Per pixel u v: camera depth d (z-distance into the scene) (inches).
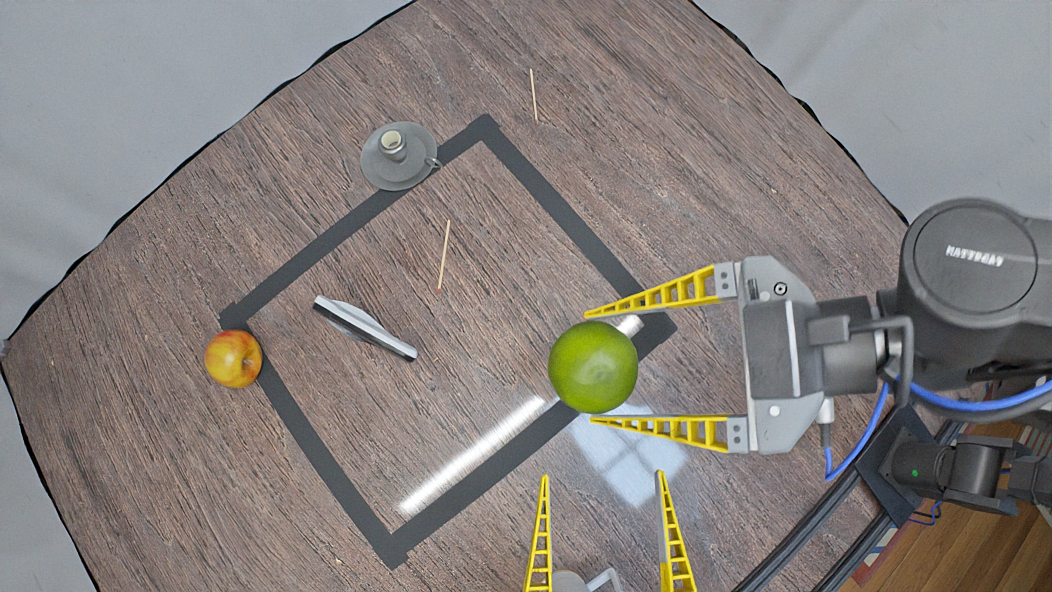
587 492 21.78
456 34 27.43
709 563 20.91
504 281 24.01
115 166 21.84
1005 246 5.02
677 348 23.28
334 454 22.11
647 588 20.69
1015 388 6.21
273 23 22.35
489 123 25.96
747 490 21.69
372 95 26.45
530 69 26.67
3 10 11.81
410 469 22.00
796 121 26.28
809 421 8.95
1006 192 17.72
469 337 23.40
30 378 22.63
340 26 26.18
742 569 20.79
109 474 21.54
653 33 27.56
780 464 21.94
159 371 22.89
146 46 17.95
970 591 45.11
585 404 12.71
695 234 24.58
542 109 26.18
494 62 26.93
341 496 21.65
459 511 21.57
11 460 20.07
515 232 24.56
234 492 21.58
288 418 22.45
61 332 23.30
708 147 25.75
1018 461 13.48
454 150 25.59
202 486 21.59
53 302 23.72
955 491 15.83
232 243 24.48
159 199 25.14
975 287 5.16
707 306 23.74
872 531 20.40
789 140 25.97
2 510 17.45
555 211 24.81
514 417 22.57
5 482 18.79
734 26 27.27
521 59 26.98
